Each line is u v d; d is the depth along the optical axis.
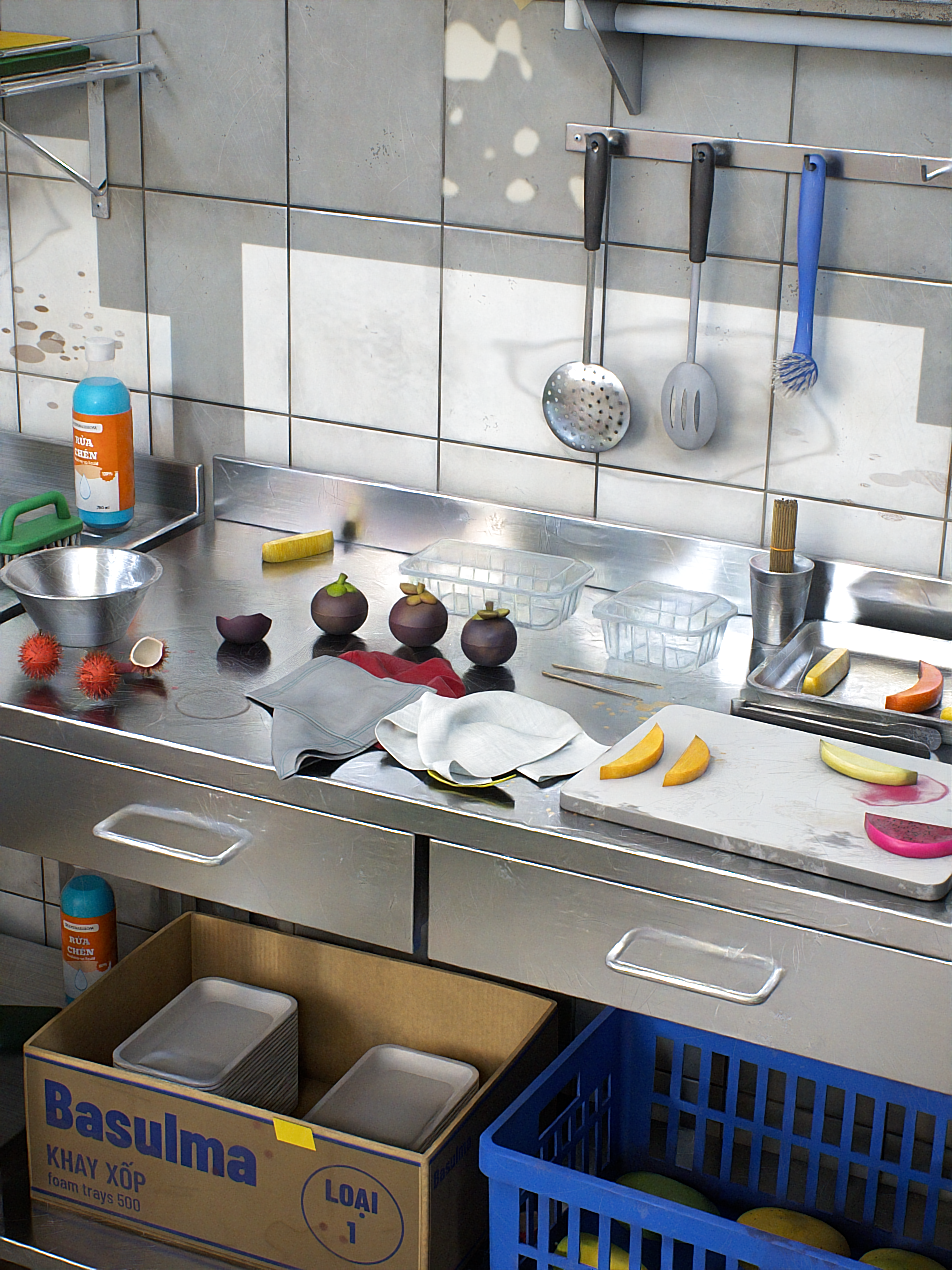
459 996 2.715
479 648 2.349
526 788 2.099
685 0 2.278
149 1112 2.489
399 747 2.166
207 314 2.752
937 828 1.968
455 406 2.640
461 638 2.367
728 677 2.366
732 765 2.118
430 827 2.074
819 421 2.448
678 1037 2.586
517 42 2.465
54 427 2.909
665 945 2.013
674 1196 2.523
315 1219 2.438
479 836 2.053
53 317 2.856
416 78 2.532
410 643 2.408
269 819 2.167
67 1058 2.519
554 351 2.562
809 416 2.451
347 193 2.616
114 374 2.841
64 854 2.298
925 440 2.402
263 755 2.155
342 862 2.144
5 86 2.469
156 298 2.778
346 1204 2.414
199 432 2.812
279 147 2.637
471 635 2.352
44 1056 2.532
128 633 2.446
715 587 2.545
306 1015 2.821
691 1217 2.218
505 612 2.356
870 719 2.231
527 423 2.606
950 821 2.015
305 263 2.670
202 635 2.445
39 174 2.797
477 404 2.627
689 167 2.424
